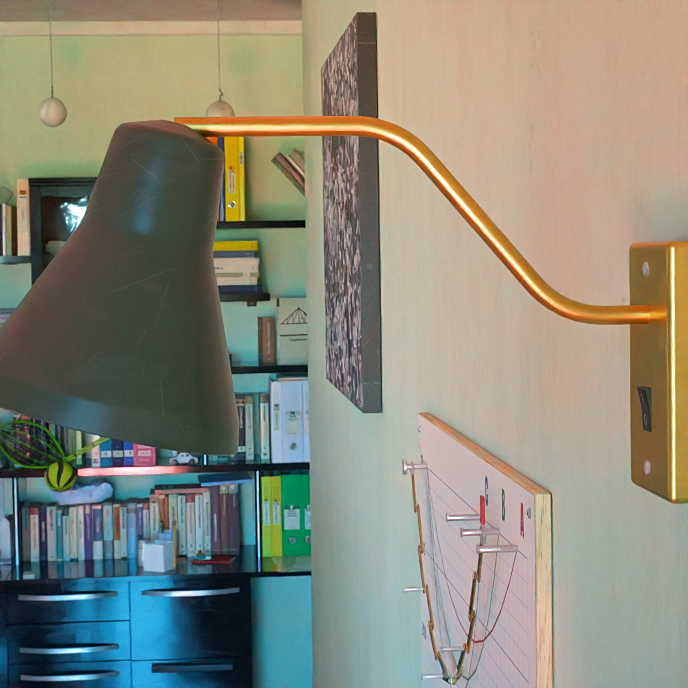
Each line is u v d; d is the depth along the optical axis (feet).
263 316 21.276
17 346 2.659
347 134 2.823
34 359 2.624
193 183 2.723
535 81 4.145
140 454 20.196
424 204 6.221
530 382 4.286
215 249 20.164
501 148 4.626
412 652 6.864
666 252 2.770
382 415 7.820
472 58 5.078
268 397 21.337
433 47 5.902
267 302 21.271
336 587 10.782
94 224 2.723
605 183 3.455
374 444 8.211
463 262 5.332
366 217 7.743
